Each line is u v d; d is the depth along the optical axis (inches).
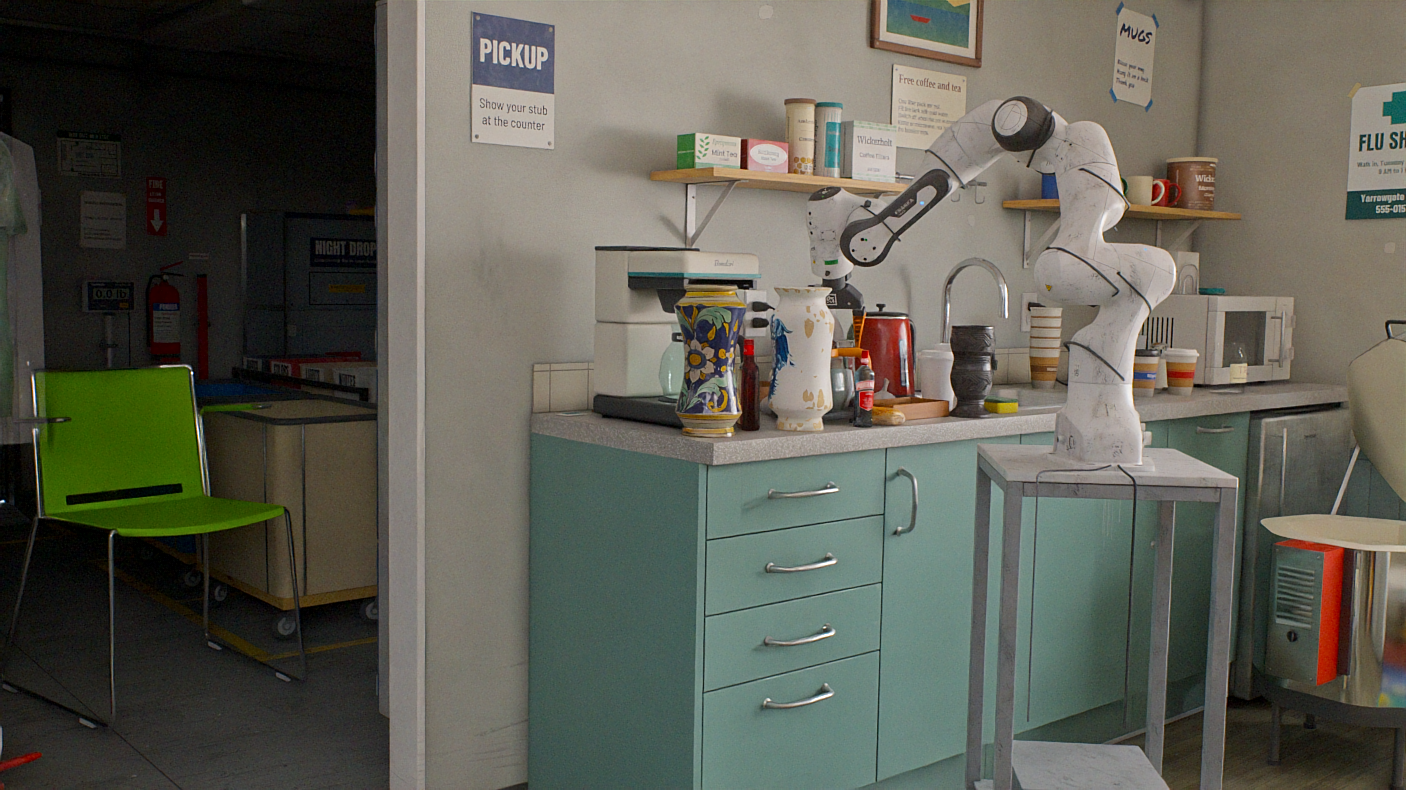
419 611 106.07
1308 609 123.96
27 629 174.19
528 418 111.84
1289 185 167.05
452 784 109.86
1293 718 147.41
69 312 260.76
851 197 107.57
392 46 105.06
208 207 276.55
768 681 101.46
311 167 290.23
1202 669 143.97
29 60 252.66
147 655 163.48
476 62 105.87
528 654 113.73
